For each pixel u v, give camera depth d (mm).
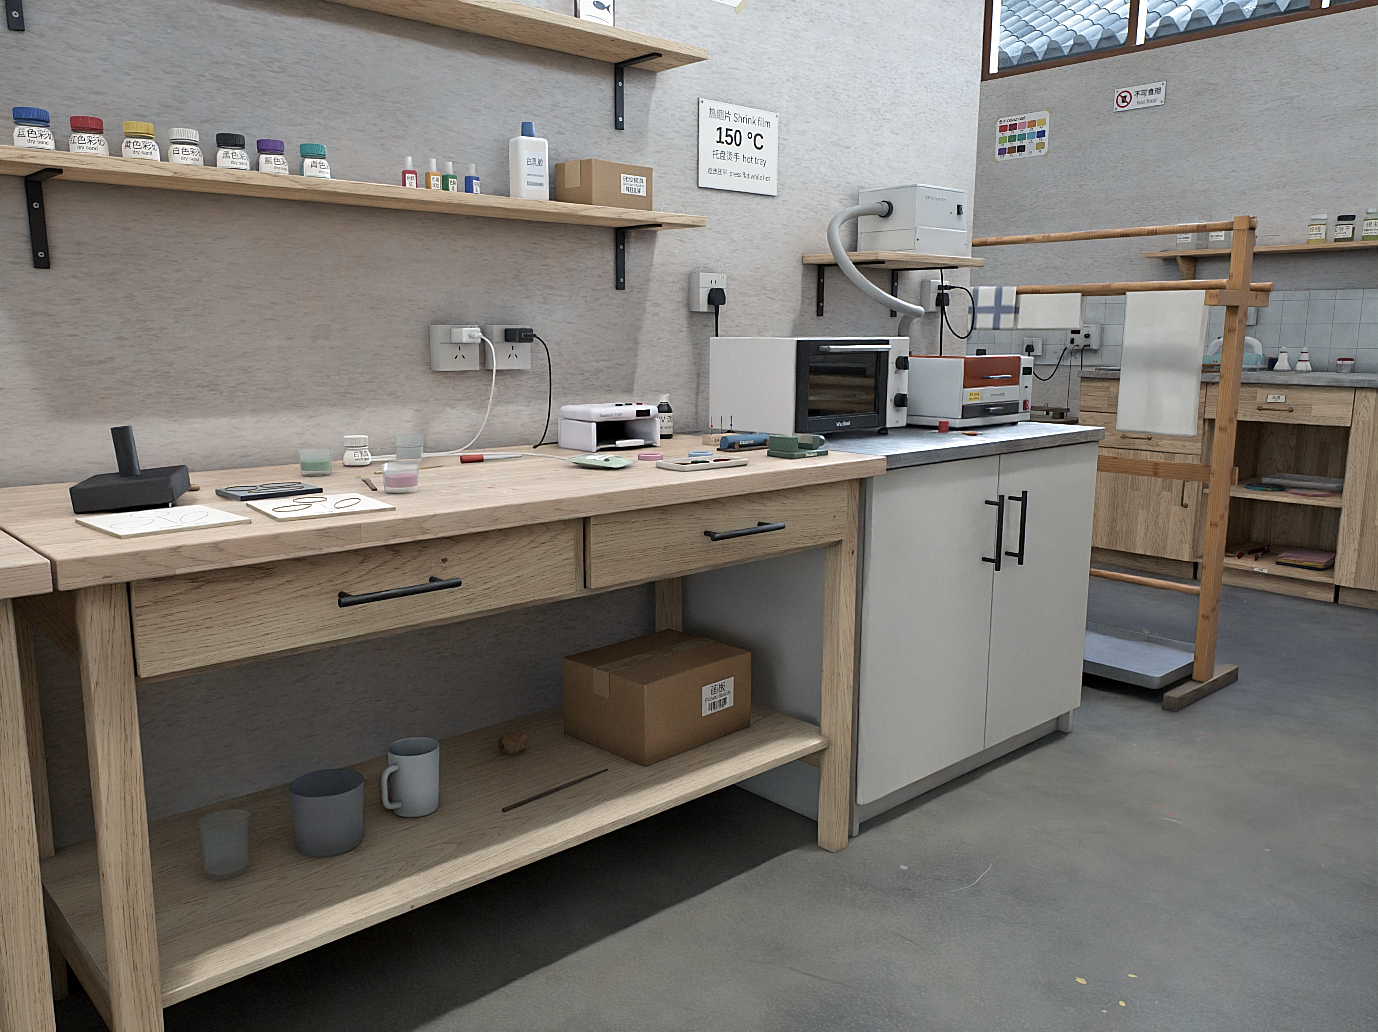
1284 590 4332
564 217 2115
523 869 2111
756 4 2512
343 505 1438
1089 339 5316
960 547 2342
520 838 1726
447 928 1905
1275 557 4557
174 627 1246
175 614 1244
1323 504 4177
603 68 2249
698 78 2424
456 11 1900
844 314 2868
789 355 2244
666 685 2019
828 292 2814
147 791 1824
